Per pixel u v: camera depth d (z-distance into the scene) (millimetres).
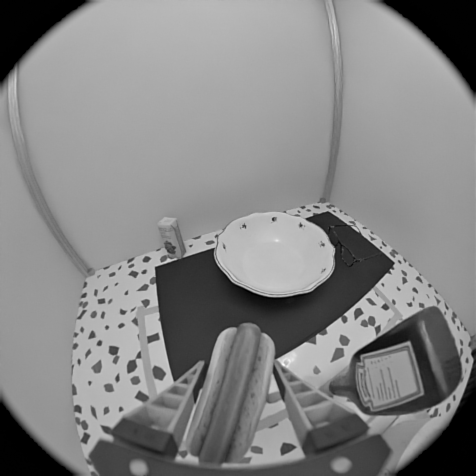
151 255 431
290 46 213
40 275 188
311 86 306
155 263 406
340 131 411
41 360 104
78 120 177
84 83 133
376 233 423
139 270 389
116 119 221
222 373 99
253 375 100
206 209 439
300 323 262
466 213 115
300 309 283
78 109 162
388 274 307
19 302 109
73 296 286
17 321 90
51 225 244
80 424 81
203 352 236
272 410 156
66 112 149
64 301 245
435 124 118
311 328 251
